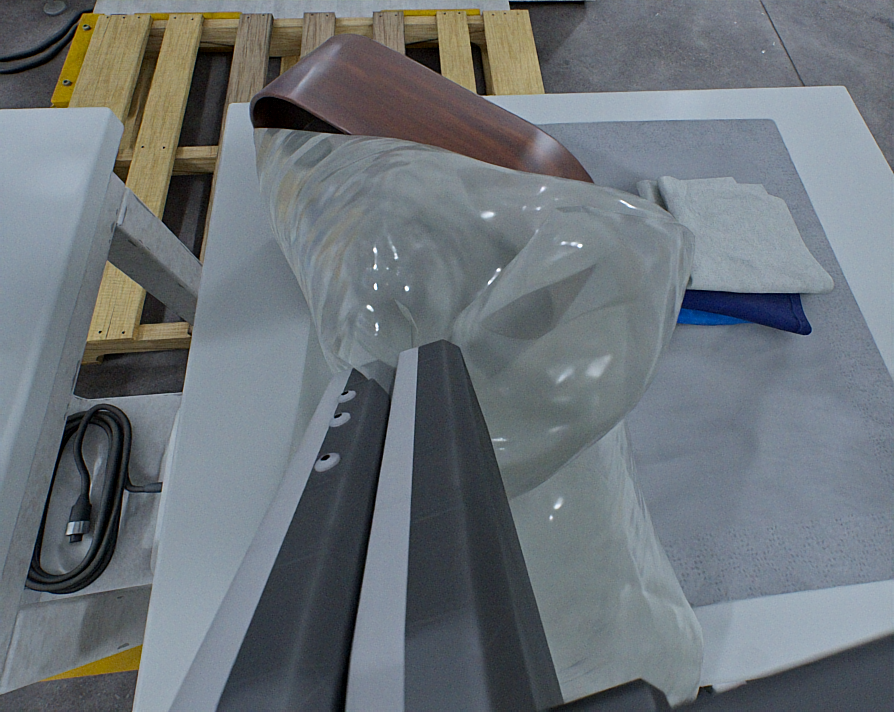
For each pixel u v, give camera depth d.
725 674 0.214
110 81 1.219
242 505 0.233
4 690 0.249
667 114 0.354
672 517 0.239
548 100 0.354
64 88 1.222
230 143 0.323
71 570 0.734
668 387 0.267
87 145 0.316
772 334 0.284
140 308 0.981
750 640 0.220
